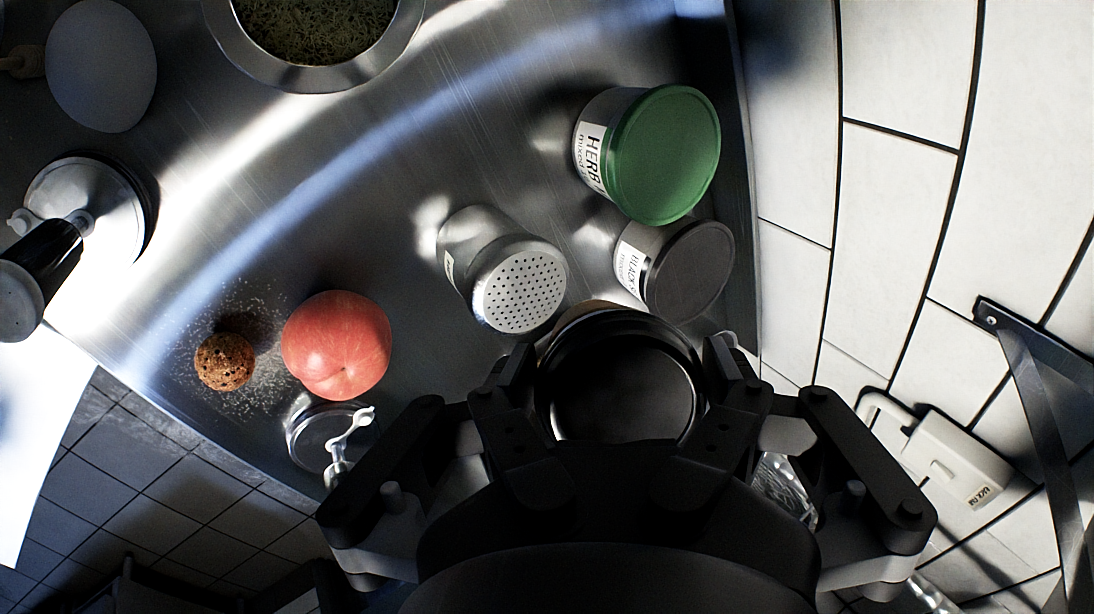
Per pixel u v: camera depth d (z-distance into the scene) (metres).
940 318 0.328
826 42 0.276
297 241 0.300
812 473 0.110
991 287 0.264
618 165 0.320
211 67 0.217
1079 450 0.230
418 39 0.275
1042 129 0.173
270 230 0.286
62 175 0.181
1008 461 0.314
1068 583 0.136
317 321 0.277
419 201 0.335
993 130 0.204
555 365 0.153
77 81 0.141
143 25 0.182
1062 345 0.221
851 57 0.266
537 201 0.389
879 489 0.078
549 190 0.390
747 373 0.141
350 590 1.652
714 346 0.155
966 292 0.289
